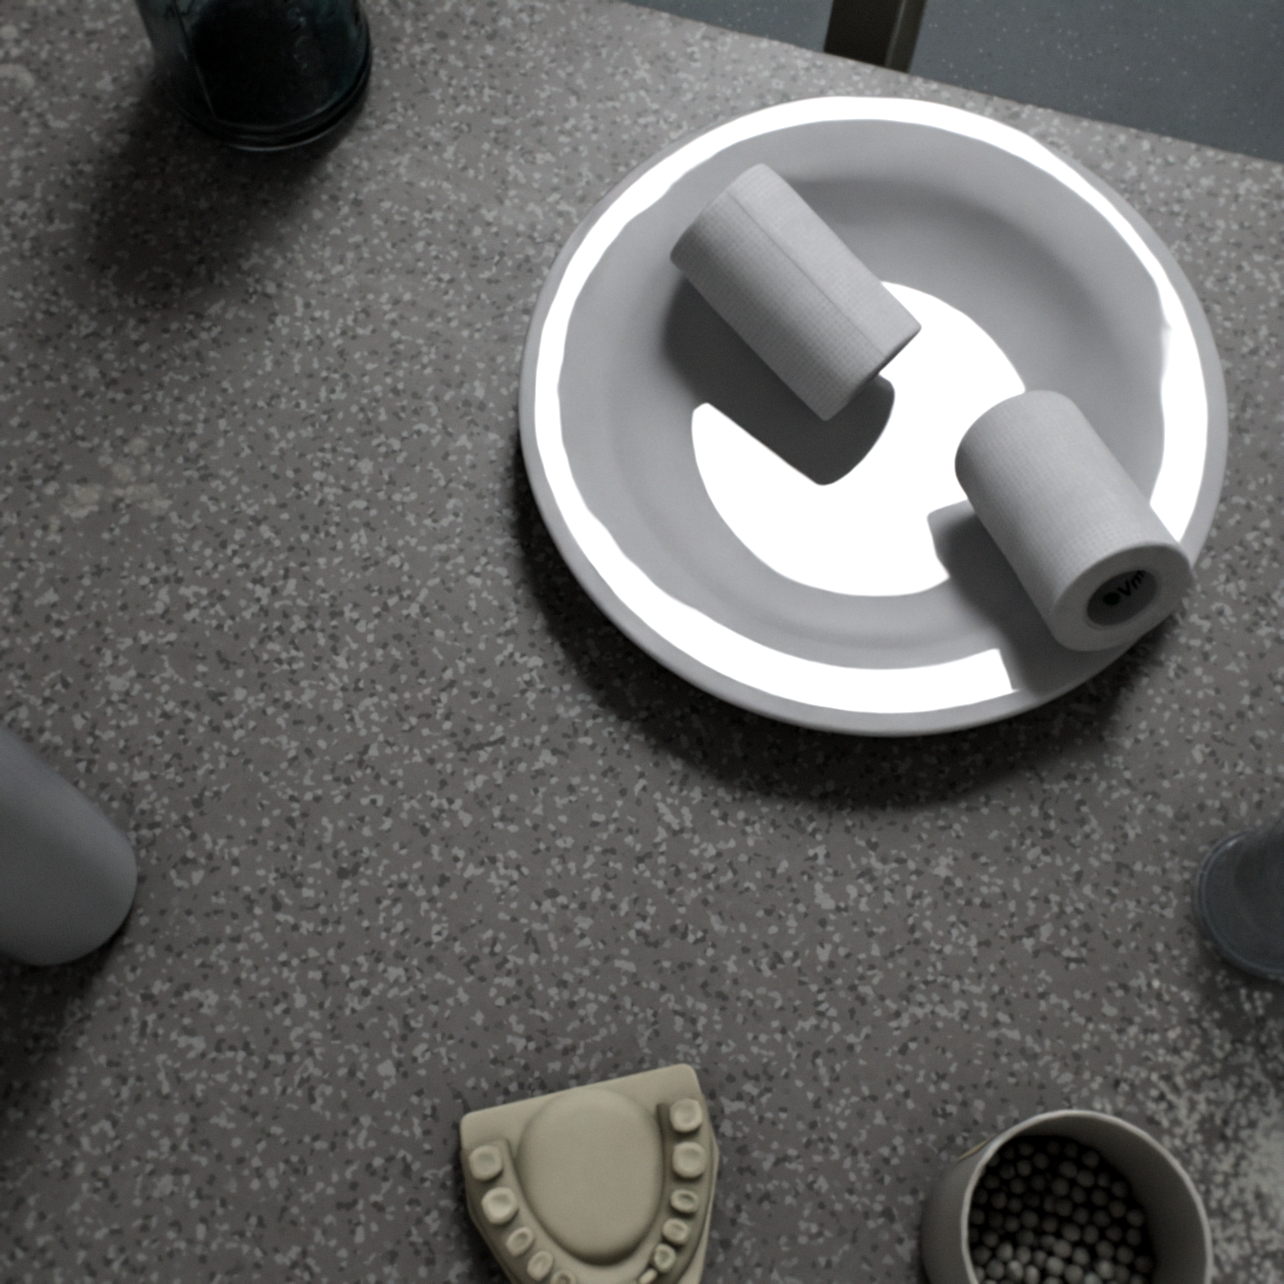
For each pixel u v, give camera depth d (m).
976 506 0.573
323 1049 0.547
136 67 0.661
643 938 0.561
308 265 0.636
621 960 0.558
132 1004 0.551
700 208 0.615
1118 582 0.553
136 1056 0.546
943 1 1.768
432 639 0.591
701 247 0.579
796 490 0.604
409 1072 0.546
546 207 0.646
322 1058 0.547
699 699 0.587
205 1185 0.534
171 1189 0.534
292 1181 0.535
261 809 0.571
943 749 0.583
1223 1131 0.546
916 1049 0.551
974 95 0.665
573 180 0.650
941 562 0.596
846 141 0.623
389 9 0.672
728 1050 0.550
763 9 1.761
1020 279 0.623
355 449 0.613
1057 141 0.660
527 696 0.586
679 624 0.563
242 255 0.637
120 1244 0.529
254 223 0.641
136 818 0.570
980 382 0.619
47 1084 0.543
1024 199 0.618
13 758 0.443
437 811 0.572
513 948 0.559
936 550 0.598
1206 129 1.726
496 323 0.630
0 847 0.445
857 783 0.579
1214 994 0.559
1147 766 0.583
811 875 0.568
